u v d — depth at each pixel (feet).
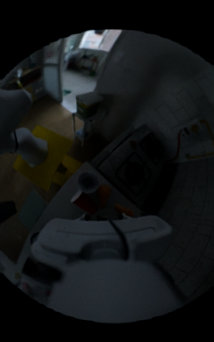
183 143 1.681
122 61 0.636
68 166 3.619
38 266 0.827
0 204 1.093
